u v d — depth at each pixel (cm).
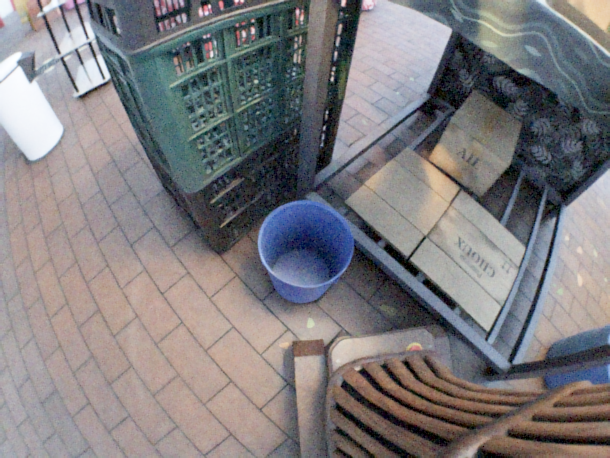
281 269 92.9
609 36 14.9
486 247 87.3
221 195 71.9
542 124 98.4
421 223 90.2
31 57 75.0
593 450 6.4
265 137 70.6
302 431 57.7
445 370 52.3
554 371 47.9
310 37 47.9
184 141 50.0
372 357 60.2
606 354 32.4
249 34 43.8
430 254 84.7
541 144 104.2
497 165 85.1
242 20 39.5
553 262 87.3
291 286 66.7
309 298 80.4
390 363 57.7
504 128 91.6
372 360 59.9
